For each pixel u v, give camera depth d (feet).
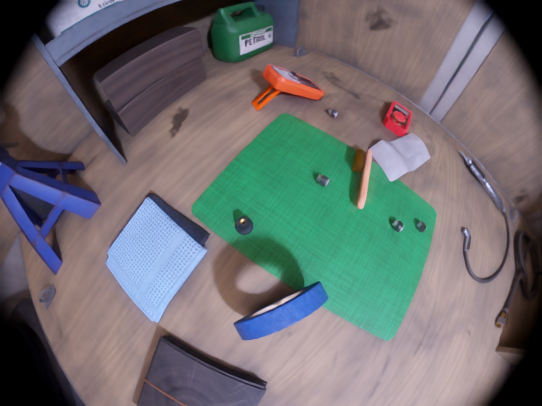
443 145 1.592
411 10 1.011
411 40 1.306
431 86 1.577
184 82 1.614
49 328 0.723
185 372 0.739
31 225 0.712
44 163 0.856
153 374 0.703
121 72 1.003
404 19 1.152
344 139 1.490
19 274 1.083
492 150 1.368
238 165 1.354
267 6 1.753
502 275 0.985
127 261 0.985
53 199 0.849
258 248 1.138
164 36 1.196
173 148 1.425
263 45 2.006
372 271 1.085
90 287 0.953
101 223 1.157
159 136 1.483
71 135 1.349
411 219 1.224
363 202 1.159
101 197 1.245
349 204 1.258
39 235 0.781
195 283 1.048
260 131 1.491
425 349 0.837
